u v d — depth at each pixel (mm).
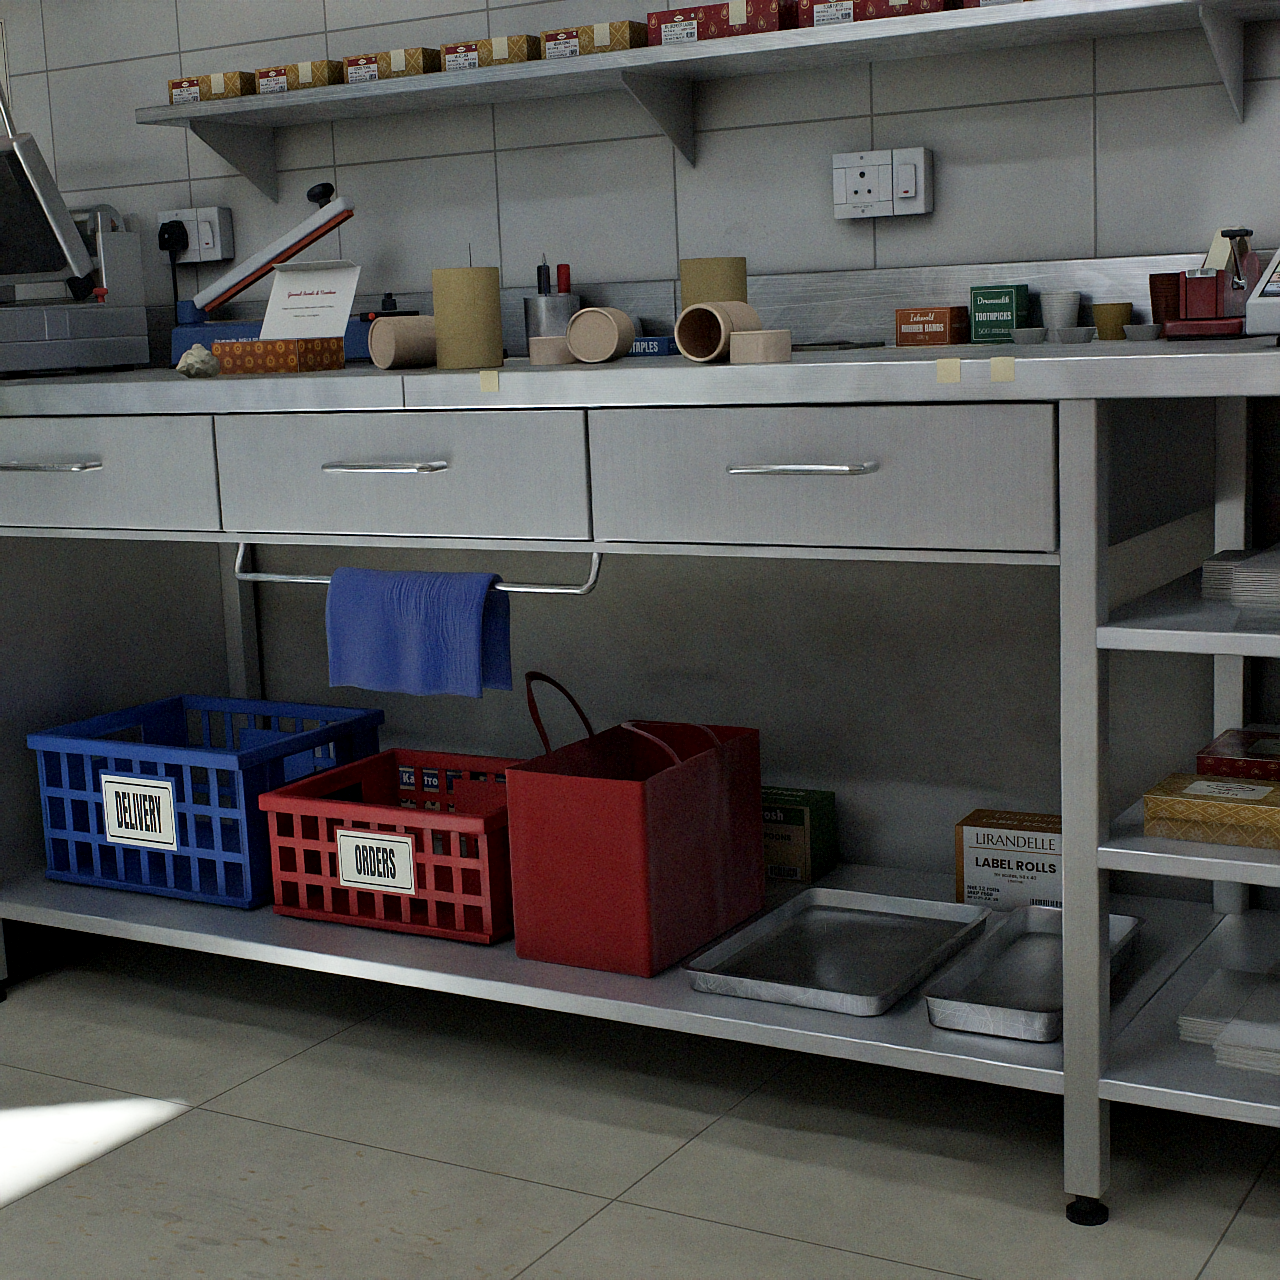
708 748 2606
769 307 2707
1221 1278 1899
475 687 2271
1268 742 2154
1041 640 2610
